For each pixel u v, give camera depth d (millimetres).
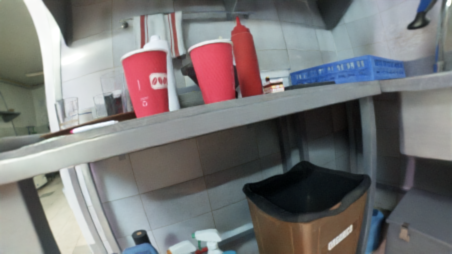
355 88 492
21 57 2902
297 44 1164
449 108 438
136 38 758
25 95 3988
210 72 376
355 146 1304
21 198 237
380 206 1174
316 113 1239
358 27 1069
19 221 237
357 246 674
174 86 612
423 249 552
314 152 1245
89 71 741
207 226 985
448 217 581
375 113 1146
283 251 611
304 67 1189
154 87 337
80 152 257
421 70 768
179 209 927
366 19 983
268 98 379
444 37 662
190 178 943
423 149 510
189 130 323
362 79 696
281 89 440
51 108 791
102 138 271
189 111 322
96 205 711
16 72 3404
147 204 868
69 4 656
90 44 728
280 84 438
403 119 569
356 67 708
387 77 702
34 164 222
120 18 773
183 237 937
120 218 817
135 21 745
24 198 240
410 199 712
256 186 793
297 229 507
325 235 518
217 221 1005
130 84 334
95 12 715
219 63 374
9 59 2911
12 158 211
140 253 590
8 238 235
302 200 892
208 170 976
